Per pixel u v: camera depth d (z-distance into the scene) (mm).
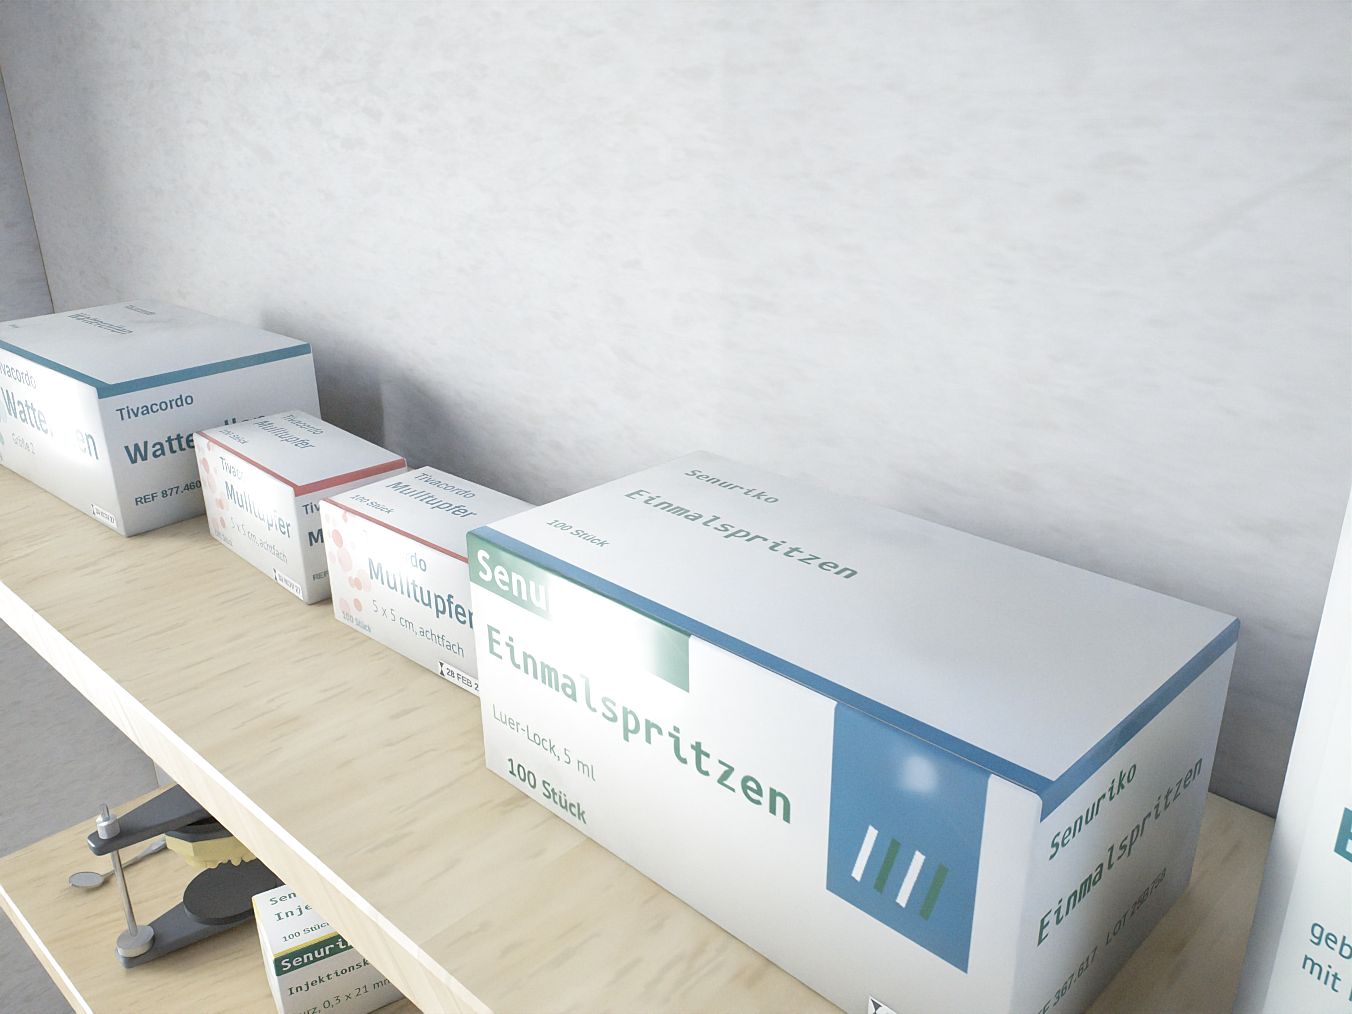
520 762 384
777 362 472
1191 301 350
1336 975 231
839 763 275
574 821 370
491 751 397
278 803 386
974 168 387
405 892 345
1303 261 325
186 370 599
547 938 326
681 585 331
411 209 624
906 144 403
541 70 522
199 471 583
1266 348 339
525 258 568
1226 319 344
